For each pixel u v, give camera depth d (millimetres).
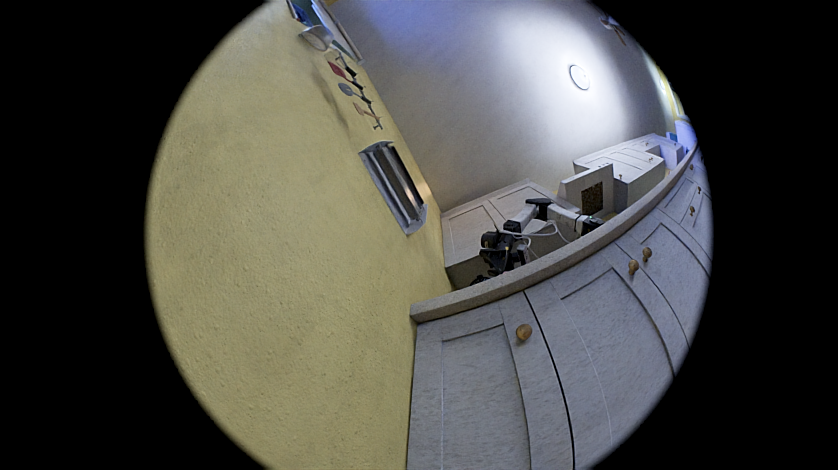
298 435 60
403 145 1372
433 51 1052
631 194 706
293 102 253
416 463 123
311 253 238
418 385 295
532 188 1321
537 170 1596
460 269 1038
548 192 1143
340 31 709
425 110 1379
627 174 740
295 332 157
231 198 120
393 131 1216
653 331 89
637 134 1010
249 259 133
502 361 277
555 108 1226
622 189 760
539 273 367
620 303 202
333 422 115
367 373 226
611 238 313
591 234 341
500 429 155
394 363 299
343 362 199
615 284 240
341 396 157
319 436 81
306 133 293
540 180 1647
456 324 402
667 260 134
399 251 554
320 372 155
